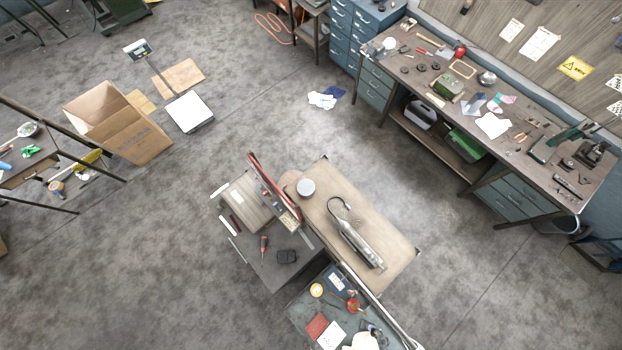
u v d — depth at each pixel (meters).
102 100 2.440
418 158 2.849
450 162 2.582
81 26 3.713
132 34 3.642
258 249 1.665
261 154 2.881
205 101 3.174
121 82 3.300
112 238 2.528
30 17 3.795
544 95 2.025
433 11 2.255
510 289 2.327
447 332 2.200
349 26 2.676
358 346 1.441
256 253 1.656
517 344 2.163
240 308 2.281
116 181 2.764
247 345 2.172
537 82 1.977
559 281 2.351
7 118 3.093
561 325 2.215
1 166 1.896
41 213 2.631
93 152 2.544
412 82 2.185
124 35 3.635
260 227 1.656
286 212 1.622
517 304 2.280
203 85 3.273
